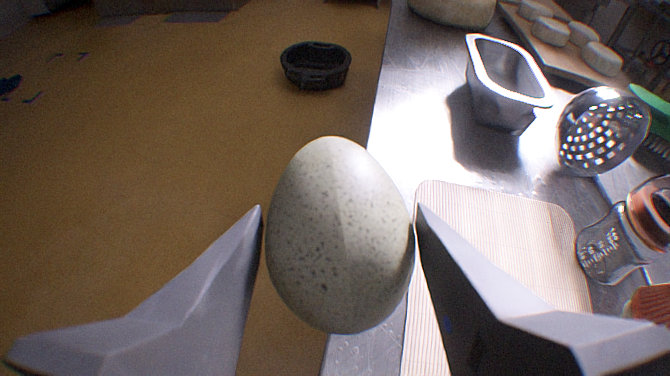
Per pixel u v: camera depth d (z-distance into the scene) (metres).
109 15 2.749
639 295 0.183
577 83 0.486
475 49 0.366
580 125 0.330
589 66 0.484
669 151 0.391
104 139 1.529
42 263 1.034
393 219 0.099
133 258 1.113
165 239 1.182
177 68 2.004
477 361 0.066
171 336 0.054
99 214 1.223
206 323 0.069
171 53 2.154
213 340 0.072
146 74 1.960
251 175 1.418
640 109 0.251
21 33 2.839
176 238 1.190
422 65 0.447
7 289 0.928
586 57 0.482
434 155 0.326
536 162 0.333
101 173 1.373
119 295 1.010
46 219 1.172
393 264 0.095
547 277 0.239
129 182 1.350
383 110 0.368
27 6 2.959
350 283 0.090
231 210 1.294
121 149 1.484
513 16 0.600
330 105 1.772
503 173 0.317
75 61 2.155
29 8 2.988
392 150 0.326
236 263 0.086
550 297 0.227
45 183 1.305
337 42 2.299
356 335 0.210
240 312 0.089
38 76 2.027
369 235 0.093
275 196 0.109
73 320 0.916
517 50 0.387
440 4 0.527
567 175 0.324
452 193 0.292
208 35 2.349
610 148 0.312
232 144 1.537
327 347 0.203
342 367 0.195
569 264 0.247
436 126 0.356
